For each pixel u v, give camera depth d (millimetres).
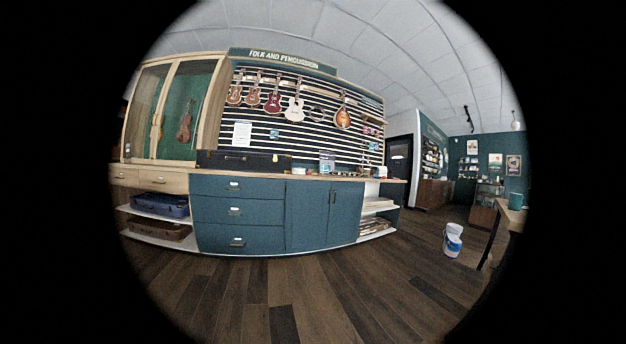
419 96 2066
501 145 1684
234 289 554
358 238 1310
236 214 760
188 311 259
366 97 1708
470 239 1009
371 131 1700
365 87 2278
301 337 339
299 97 1353
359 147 1710
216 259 768
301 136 1407
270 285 677
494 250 373
